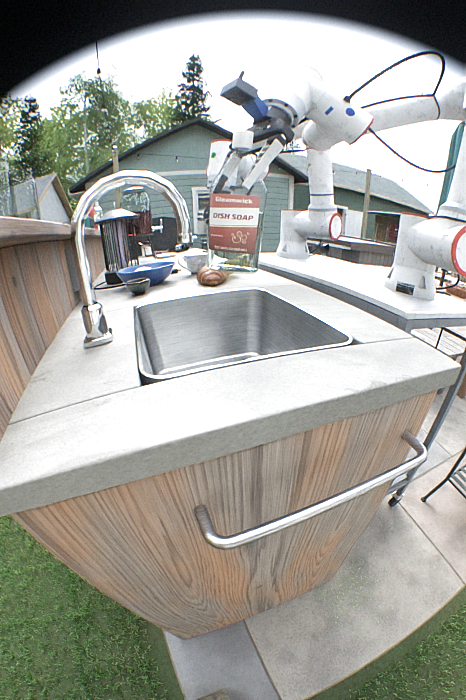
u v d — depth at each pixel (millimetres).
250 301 684
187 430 243
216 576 473
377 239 7623
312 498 417
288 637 801
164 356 679
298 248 1008
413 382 331
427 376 338
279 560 543
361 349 382
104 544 290
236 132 250
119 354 370
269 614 868
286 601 881
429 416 1760
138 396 285
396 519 1161
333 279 669
